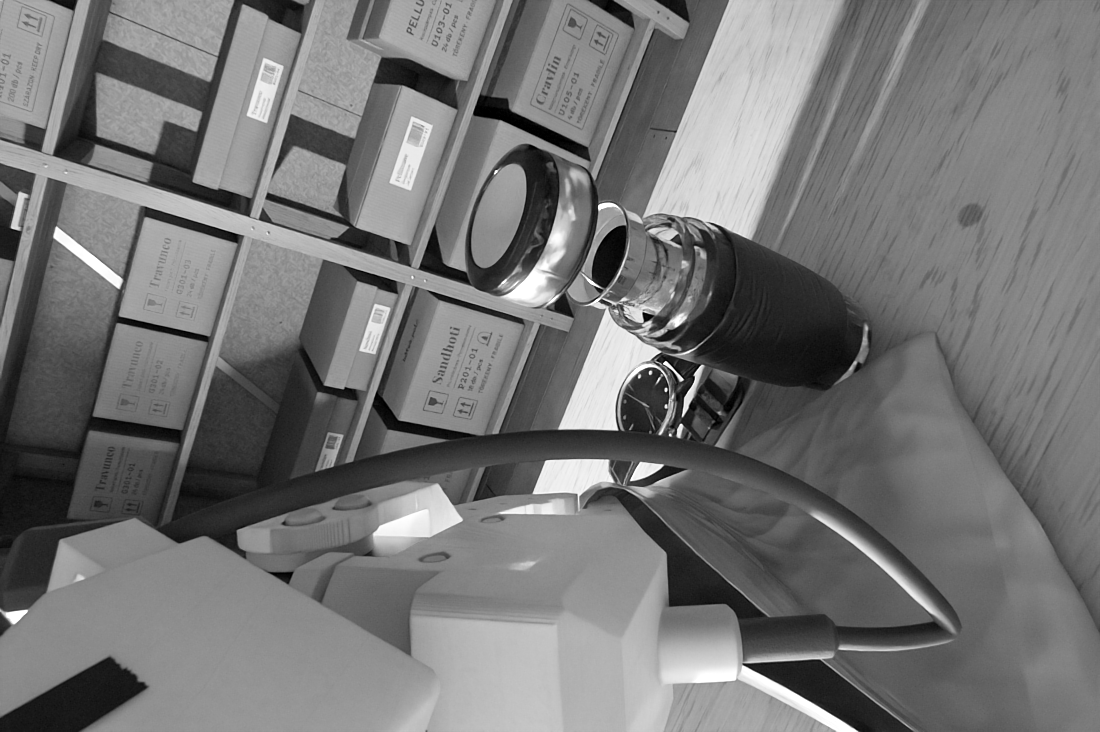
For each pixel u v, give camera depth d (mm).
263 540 106
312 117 2043
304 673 58
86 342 1967
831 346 261
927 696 189
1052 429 220
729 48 387
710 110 389
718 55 394
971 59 269
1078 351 219
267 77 1565
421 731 64
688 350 241
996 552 205
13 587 67
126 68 1798
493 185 214
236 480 2258
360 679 60
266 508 74
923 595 100
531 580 87
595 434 78
